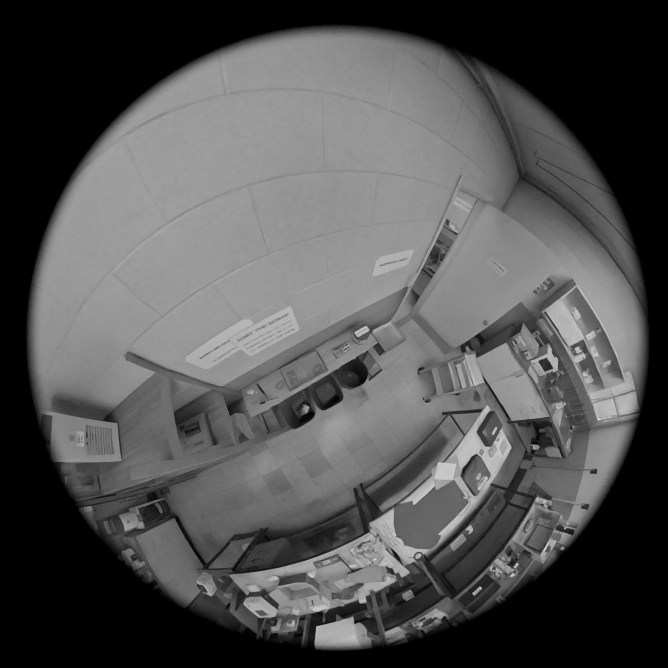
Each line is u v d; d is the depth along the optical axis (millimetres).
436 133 198
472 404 1763
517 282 816
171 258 210
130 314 195
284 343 820
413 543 505
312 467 1450
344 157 239
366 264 675
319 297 685
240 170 170
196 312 360
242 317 501
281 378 982
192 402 641
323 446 1582
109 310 137
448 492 712
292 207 307
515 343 1231
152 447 225
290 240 387
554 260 423
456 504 638
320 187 292
